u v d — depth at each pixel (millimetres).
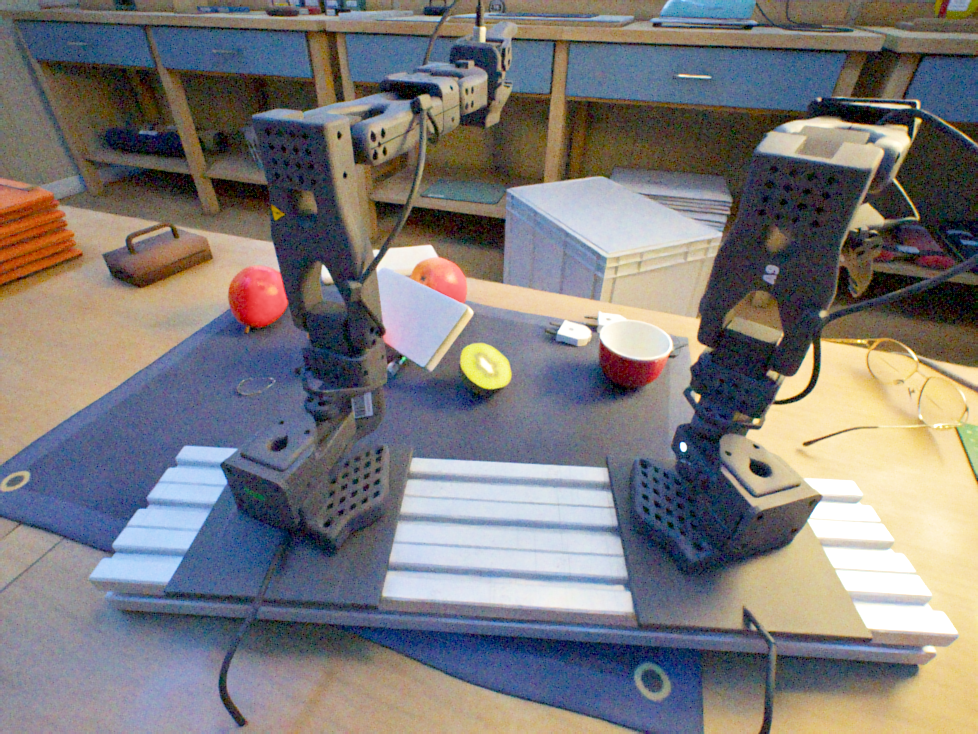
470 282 753
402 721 301
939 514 424
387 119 295
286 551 337
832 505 378
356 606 310
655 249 1345
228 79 2842
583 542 351
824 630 298
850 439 494
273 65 2053
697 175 2101
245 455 311
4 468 453
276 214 297
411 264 768
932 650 318
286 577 322
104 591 364
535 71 1732
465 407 526
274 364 583
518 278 1830
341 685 316
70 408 521
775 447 484
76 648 332
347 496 352
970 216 2025
